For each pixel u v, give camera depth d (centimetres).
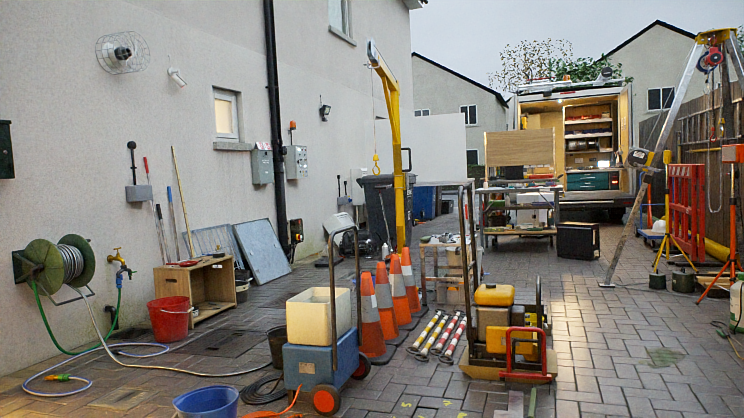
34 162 309.4
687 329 311.3
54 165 321.9
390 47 1046.0
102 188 356.2
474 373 253.8
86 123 345.3
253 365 287.2
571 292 412.1
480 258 442.2
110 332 342.7
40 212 312.3
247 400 242.1
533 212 715.7
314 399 222.0
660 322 325.8
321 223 702.7
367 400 235.6
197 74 457.9
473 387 243.7
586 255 537.6
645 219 876.0
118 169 370.3
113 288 363.3
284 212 579.4
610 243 644.6
